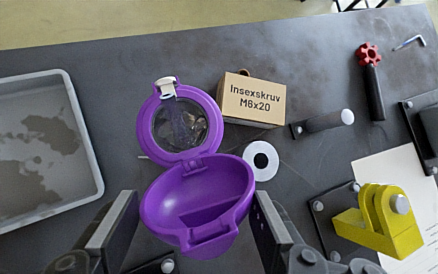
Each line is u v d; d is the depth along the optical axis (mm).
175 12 1300
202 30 331
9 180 232
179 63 312
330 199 340
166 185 137
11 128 240
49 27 1086
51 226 239
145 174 275
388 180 391
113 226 77
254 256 299
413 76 459
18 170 235
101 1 1182
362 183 373
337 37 412
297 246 71
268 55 359
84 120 264
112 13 1189
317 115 361
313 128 336
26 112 246
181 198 140
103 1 1185
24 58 256
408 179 406
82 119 240
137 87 289
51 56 265
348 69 407
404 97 440
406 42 463
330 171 358
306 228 329
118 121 276
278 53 366
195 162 148
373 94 393
